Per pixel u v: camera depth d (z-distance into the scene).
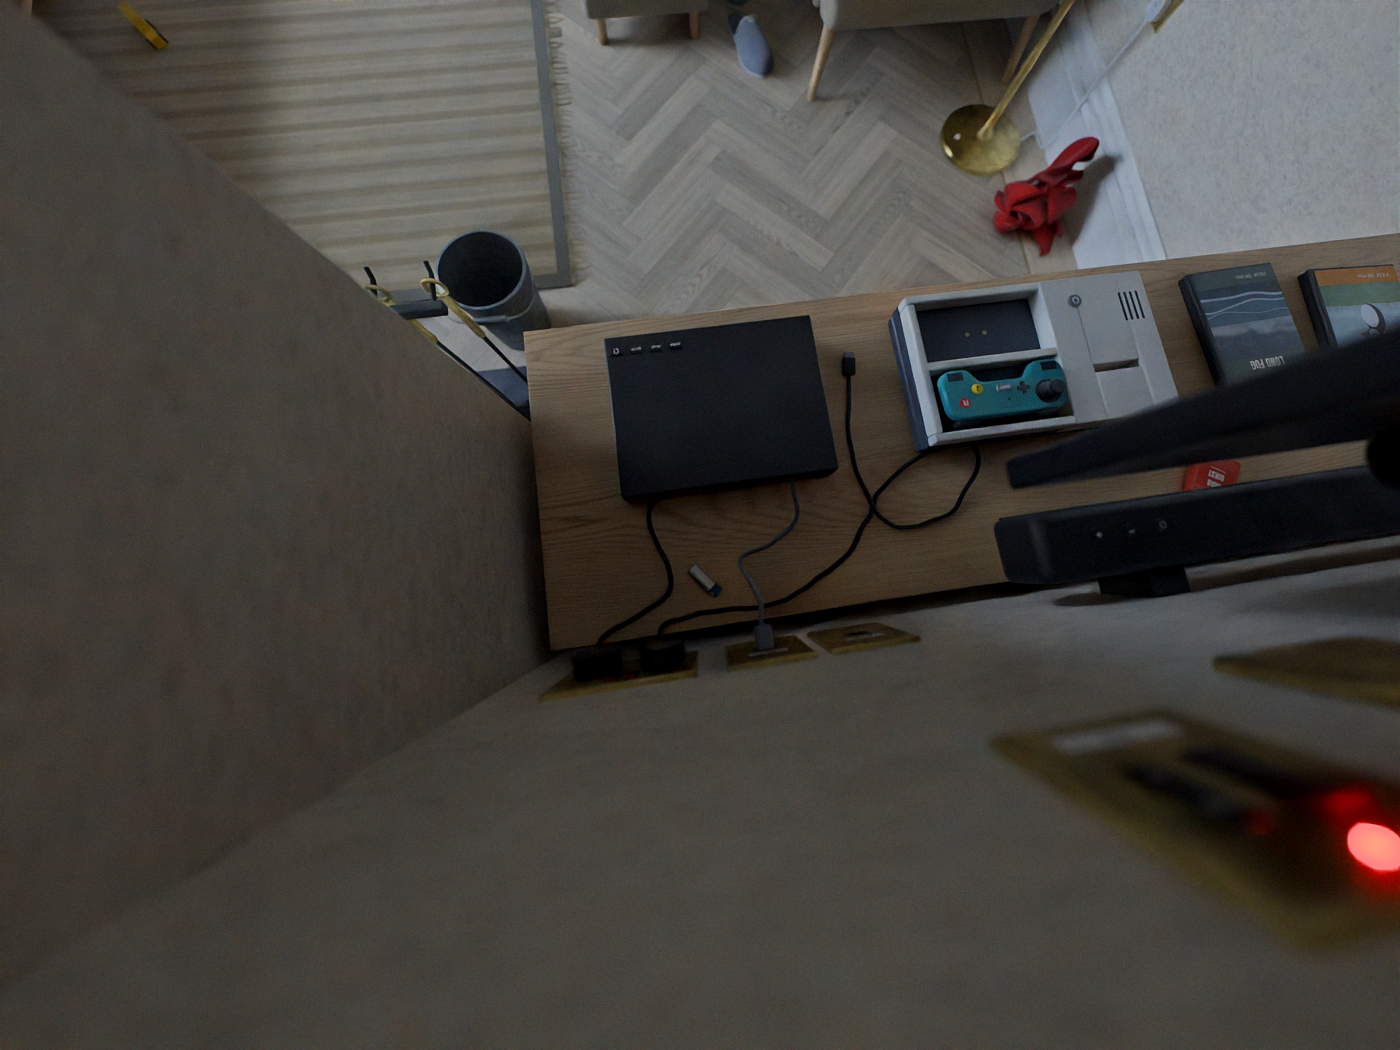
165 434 0.164
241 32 1.223
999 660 0.262
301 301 0.233
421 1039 0.083
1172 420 0.188
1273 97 0.799
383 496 0.273
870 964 0.085
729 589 0.459
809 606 0.459
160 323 0.167
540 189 1.180
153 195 0.171
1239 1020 0.068
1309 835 0.095
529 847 0.141
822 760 0.170
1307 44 0.750
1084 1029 0.069
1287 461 0.503
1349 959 0.074
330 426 0.240
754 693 0.267
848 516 0.475
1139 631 0.280
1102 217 1.122
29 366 0.132
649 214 1.186
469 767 0.216
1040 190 1.102
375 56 1.226
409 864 0.141
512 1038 0.081
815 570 0.465
